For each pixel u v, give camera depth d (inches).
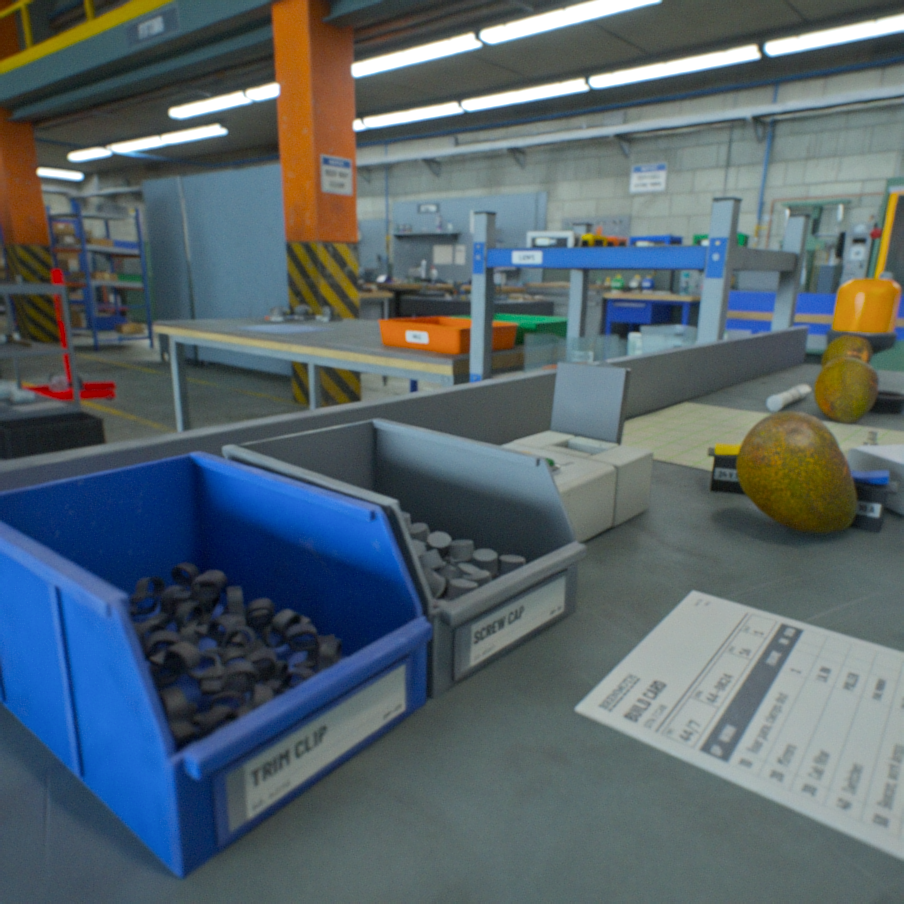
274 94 267.58
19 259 348.40
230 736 8.46
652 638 14.13
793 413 19.56
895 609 15.74
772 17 195.93
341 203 202.58
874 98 209.69
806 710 11.94
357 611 12.45
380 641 10.66
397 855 8.89
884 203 192.67
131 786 8.94
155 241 292.80
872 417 37.06
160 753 8.19
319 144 193.33
